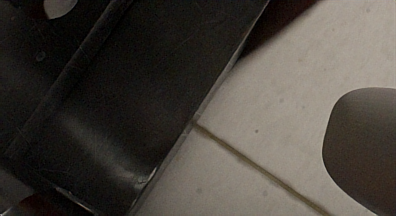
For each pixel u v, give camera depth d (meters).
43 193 0.535
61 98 0.702
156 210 0.683
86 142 0.695
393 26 0.678
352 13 0.689
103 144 0.691
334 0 0.696
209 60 0.690
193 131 0.694
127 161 0.682
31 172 0.559
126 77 0.702
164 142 0.680
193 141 0.691
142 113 0.691
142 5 0.717
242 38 0.689
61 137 0.701
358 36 0.683
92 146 0.693
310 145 0.668
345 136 0.155
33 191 0.534
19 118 0.677
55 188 0.547
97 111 0.700
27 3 0.611
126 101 0.697
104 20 0.701
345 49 0.682
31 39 0.642
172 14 0.708
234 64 0.701
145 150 0.681
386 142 0.147
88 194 0.682
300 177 0.663
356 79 0.674
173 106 0.686
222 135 0.687
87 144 0.694
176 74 0.693
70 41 0.682
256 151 0.677
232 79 0.698
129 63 0.705
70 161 0.694
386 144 0.147
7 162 0.557
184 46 0.698
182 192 0.682
